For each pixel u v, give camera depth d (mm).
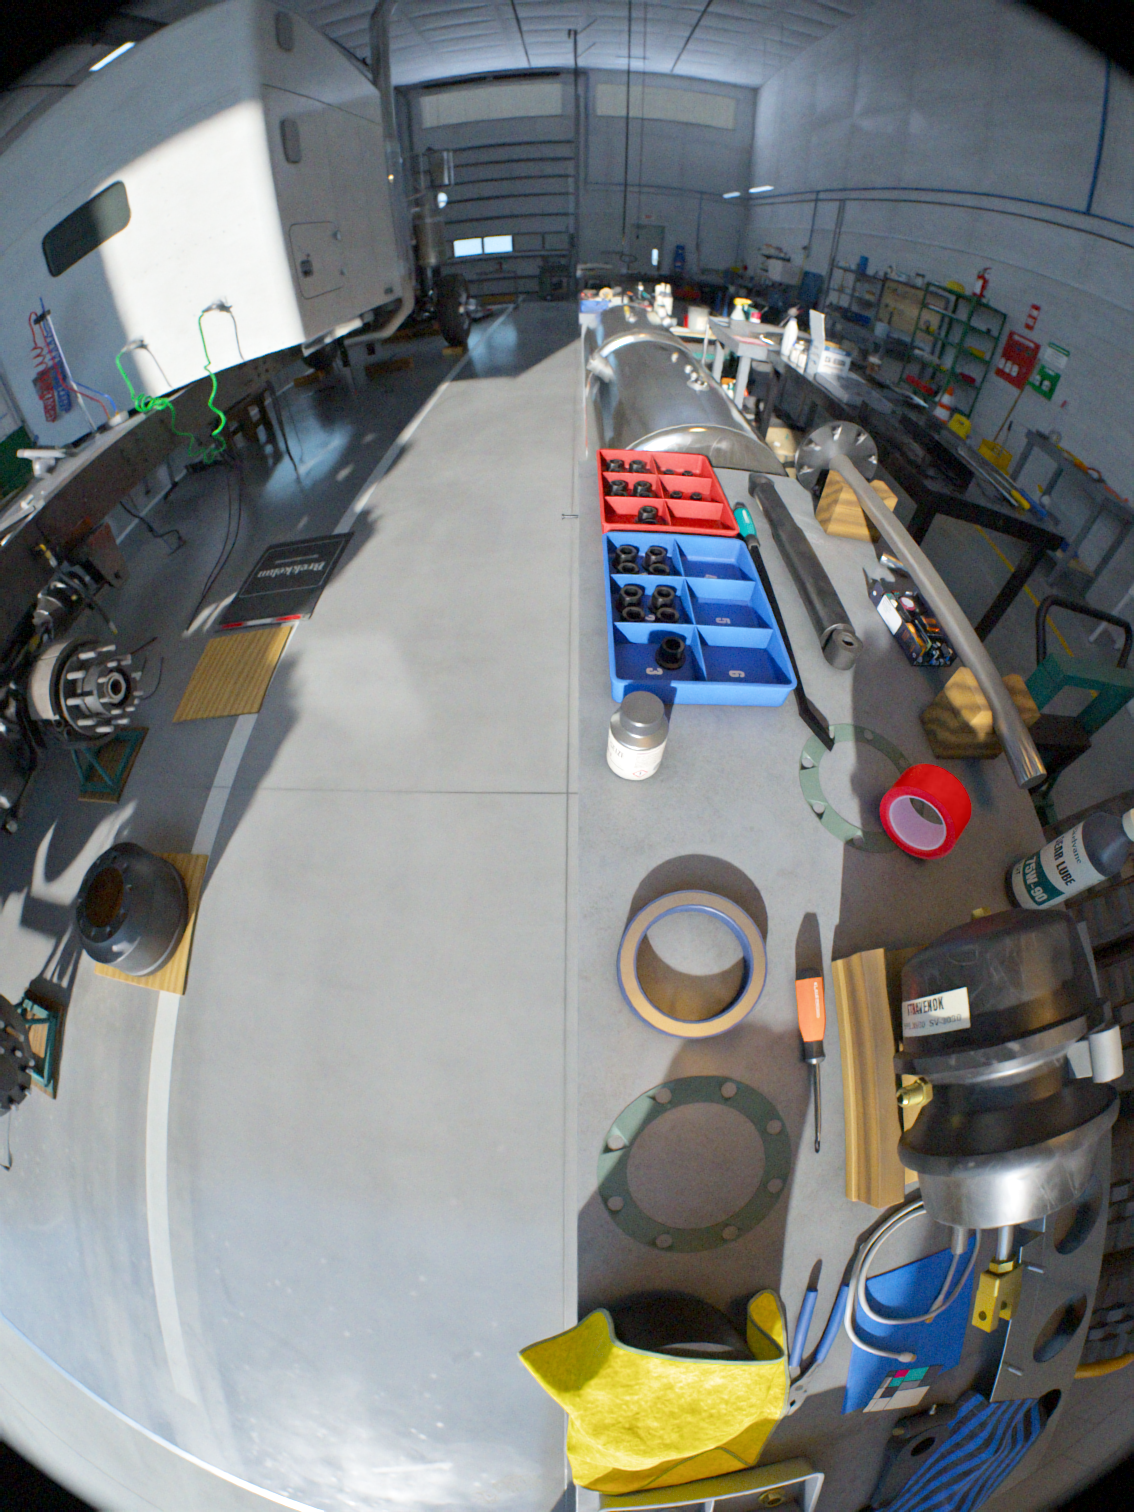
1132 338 1093
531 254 8188
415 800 1612
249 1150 983
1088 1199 248
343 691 1861
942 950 324
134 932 1119
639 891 539
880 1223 321
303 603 2160
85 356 1249
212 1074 1093
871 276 3729
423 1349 688
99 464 1281
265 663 1944
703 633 707
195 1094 1047
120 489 1461
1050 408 2281
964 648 599
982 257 2080
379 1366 628
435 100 3902
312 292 1578
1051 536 1167
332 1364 601
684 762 625
